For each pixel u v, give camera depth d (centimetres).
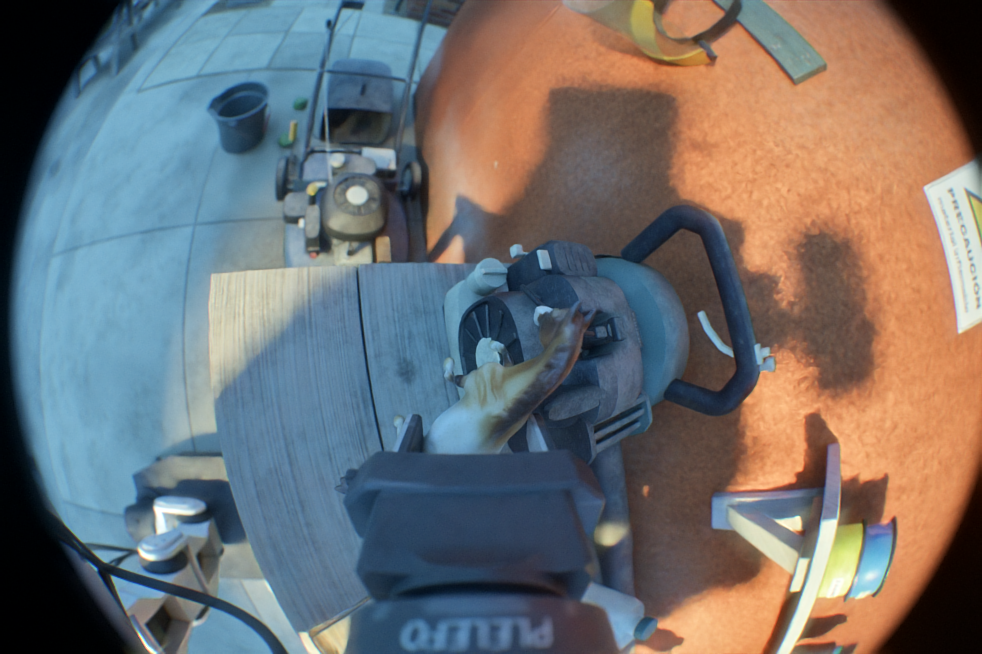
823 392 27.5
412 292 45.1
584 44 55.3
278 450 29.5
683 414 48.3
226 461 25.0
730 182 37.7
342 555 29.3
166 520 35.8
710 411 32.5
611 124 54.8
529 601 5.5
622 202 56.0
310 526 28.6
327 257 102.1
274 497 27.3
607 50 50.7
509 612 5.1
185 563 22.7
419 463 12.5
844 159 20.4
